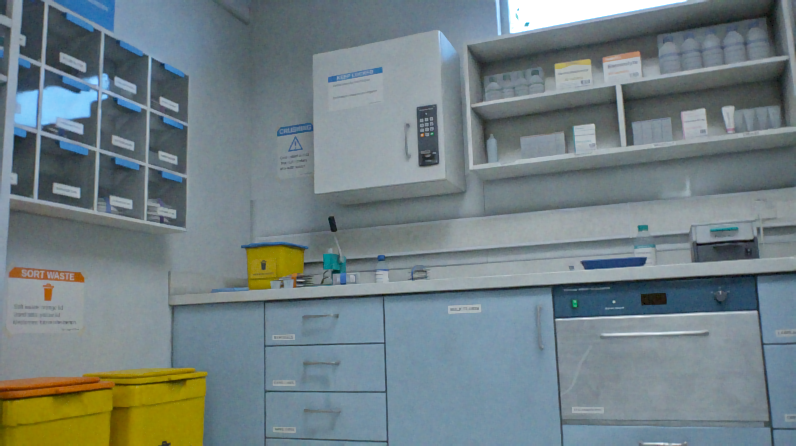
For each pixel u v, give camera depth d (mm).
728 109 2436
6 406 1652
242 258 3239
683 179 2610
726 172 2556
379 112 2812
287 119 3334
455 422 2237
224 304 2638
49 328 2177
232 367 2586
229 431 2554
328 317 2462
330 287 2452
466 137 2972
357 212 3116
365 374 2379
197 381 2315
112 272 2455
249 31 3471
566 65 2667
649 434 2013
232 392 2572
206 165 3037
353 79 2879
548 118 2835
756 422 1930
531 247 2796
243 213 3280
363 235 3049
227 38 3279
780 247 2445
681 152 2520
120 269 2494
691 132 2450
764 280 1954
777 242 2449
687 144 2408
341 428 2385
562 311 2156
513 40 2737
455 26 3063
